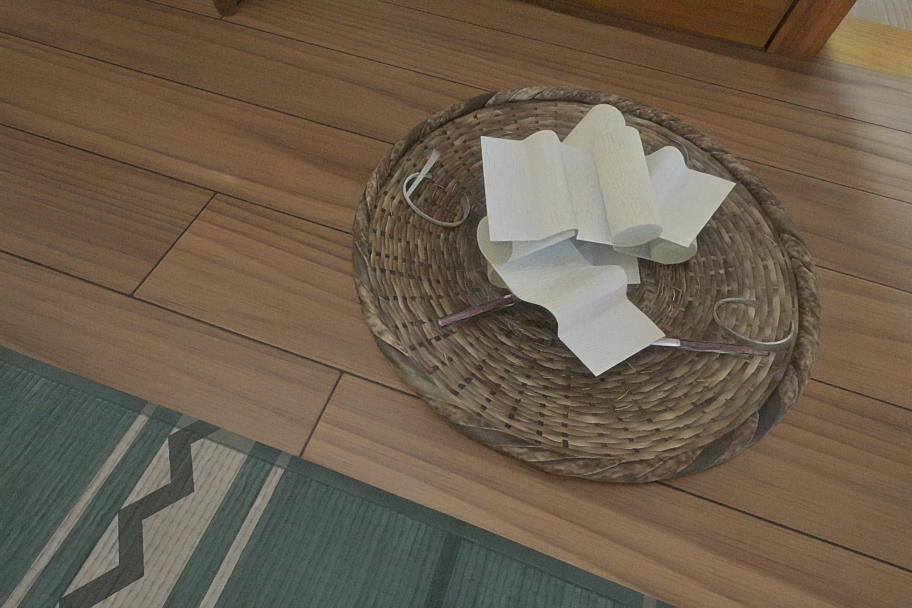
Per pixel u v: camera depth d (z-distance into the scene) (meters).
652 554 0.359
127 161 0.530
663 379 0.421
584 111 0.559
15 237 0.470
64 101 0.573
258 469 0.369
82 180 0.512
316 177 0.533
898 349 0.463
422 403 0.408
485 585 0.338
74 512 0.347
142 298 0.444
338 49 0.656
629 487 0.383
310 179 0.531
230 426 0.389
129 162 0.529
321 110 0.591
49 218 0.484
